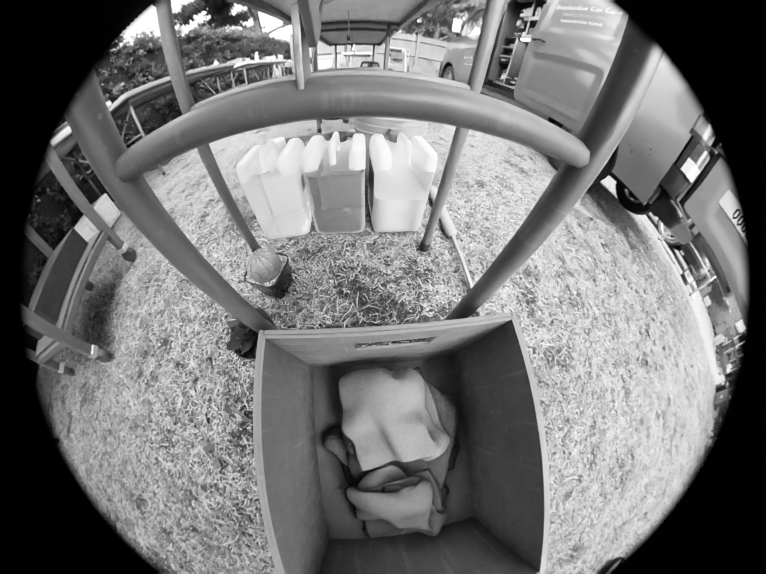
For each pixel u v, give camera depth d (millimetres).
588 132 57
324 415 312
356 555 138
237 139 1063
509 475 166
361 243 546
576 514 159
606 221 902
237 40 1427
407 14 357
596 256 653
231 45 1383
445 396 300
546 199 104
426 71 4609
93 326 270
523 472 145
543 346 425
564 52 494
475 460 255
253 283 369
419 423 228
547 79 805
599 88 444
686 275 840
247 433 282
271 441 146
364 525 202
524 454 154
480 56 149
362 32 699
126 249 399
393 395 248
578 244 681
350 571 100
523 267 556
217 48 1115
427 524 173
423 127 514
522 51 1064
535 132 60
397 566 112
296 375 257
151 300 389
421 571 97
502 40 1119
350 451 243
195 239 524
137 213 59
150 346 322
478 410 273
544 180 1005
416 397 254
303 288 460
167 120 1055
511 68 1317
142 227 67
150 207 67
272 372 185
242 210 597
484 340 272
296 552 86
